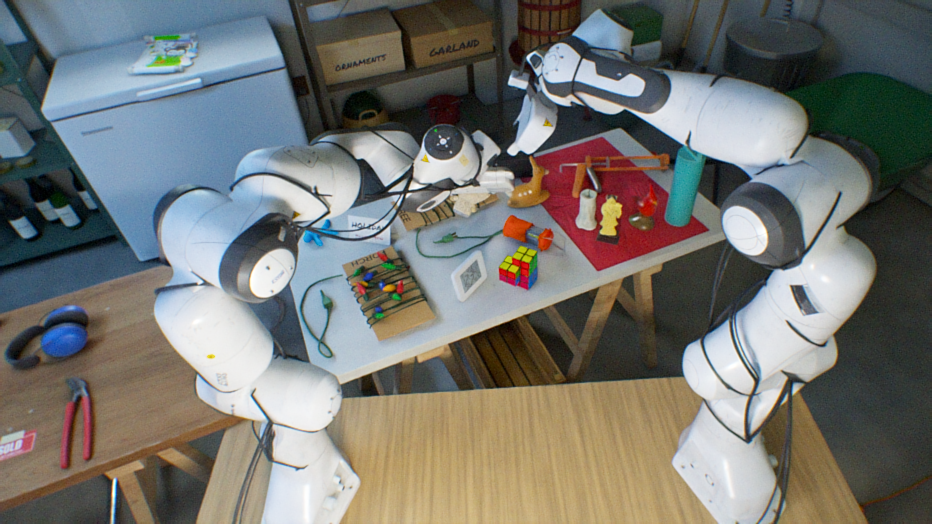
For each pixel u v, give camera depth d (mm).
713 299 981
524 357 2219
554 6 2900
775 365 861
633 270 1551
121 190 2478
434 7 3055
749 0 3367
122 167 2420
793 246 701
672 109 808
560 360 2213
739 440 1046
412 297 1453
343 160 855
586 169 1817
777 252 706
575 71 905
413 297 1453
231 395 909
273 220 730
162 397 1321
